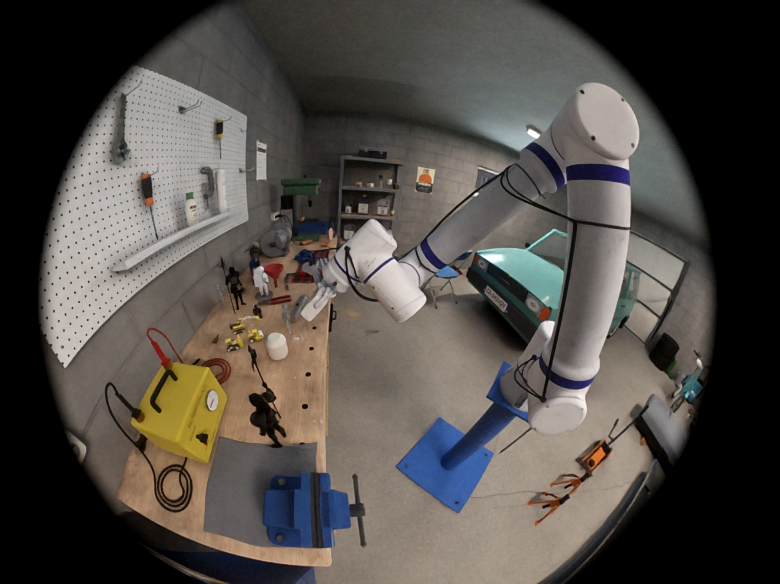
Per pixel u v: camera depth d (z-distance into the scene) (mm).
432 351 2013
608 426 1044
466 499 839
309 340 765
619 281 208
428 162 2941
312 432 465
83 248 150
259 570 261
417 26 547
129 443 228
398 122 2533
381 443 1198
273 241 1329
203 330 712
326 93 1682
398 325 2333
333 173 2861
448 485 933
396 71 1171
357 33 654
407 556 565
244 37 397
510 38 425
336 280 510
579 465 843
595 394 1418
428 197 3270
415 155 2859
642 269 2214
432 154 2870
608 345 2171
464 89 1277
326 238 1965
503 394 617
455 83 1207
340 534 664
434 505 834
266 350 688
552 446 1060
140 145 240
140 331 383
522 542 508
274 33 525
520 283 1839
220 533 181
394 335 2180
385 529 710
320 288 531
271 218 1660
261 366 623
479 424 781
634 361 1777
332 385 1573
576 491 672
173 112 305
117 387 251
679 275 1237
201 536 153
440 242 514
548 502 621
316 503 240
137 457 218
